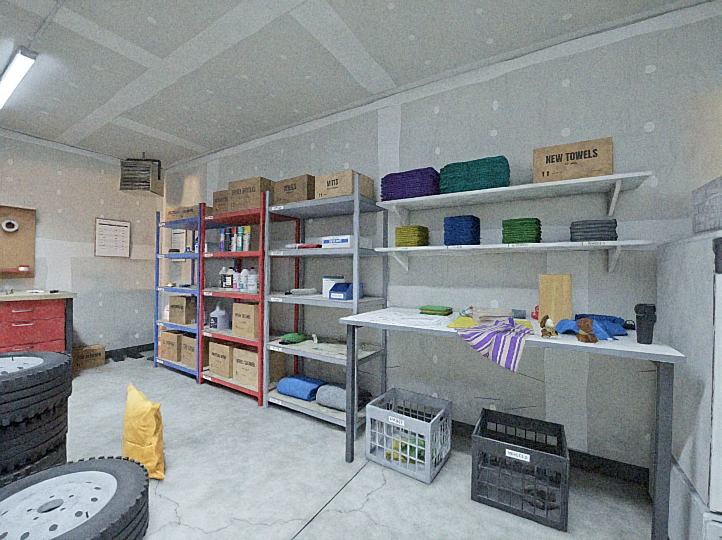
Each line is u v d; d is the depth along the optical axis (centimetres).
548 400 187.9
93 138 332.1
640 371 165.0
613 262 162.3
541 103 192.0
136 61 206.8
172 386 298.0
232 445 199.9
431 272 228.7
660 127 161.8
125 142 343.4
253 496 154.6
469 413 212.7
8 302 268.0
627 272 168.8
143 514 127.6
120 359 375.8
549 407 187.6
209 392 285.6
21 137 316.1
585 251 179.2
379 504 150.6
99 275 376.8
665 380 110.5
